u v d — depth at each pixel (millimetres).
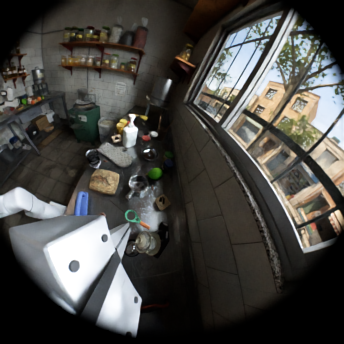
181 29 644
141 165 623
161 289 138
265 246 77
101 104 1343
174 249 303
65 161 967
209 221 257
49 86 711
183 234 341
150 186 534
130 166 579
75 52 557
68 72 731
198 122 493
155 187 542
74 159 1081
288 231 64
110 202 368
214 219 241
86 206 275
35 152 672
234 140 298
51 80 661
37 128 718
